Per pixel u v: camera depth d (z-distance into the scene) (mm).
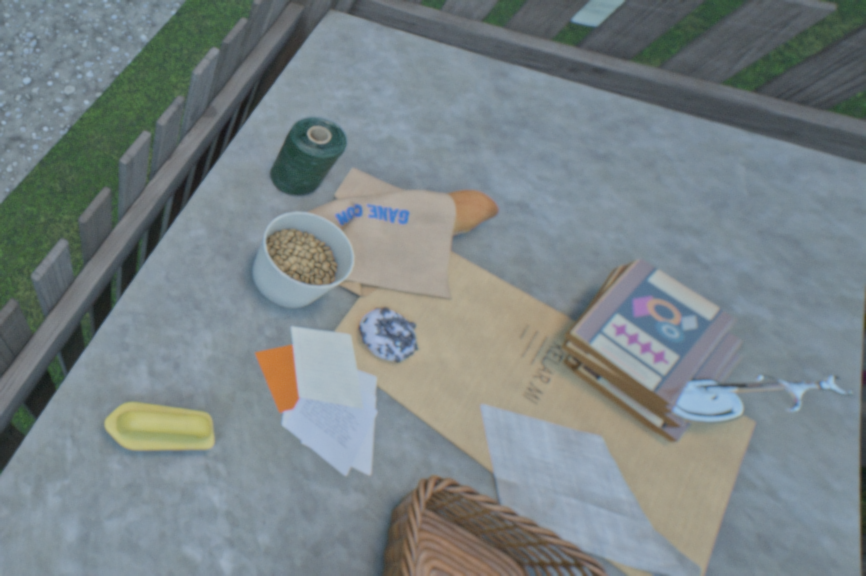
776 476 783
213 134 1179
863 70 1010
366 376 851
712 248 950
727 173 1023
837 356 859
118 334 906
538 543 685
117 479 793
